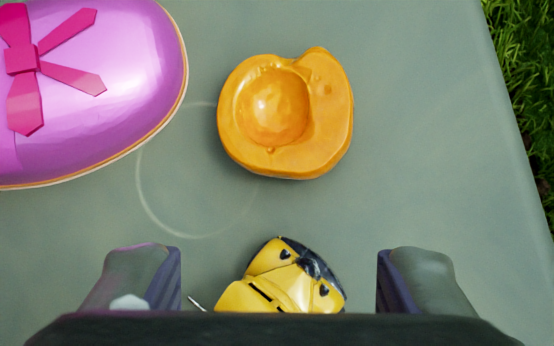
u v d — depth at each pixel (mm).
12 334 347
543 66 1081
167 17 355
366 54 352
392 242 333
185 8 369
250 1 365
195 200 348
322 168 315
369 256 333
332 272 320
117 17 341
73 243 352
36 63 325
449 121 340
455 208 332
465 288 325
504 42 998
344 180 341
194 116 357
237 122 326
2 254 355
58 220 355
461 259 327
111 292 112
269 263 317
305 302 305
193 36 365
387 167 340
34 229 356
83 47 334
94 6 342
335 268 334
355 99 348
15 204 360
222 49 362
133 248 129
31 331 346
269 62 330
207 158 352
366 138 344
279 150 319
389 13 355
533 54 1087
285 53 357
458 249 328
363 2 358
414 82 346
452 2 352
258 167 320
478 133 338
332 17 358
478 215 330
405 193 336
